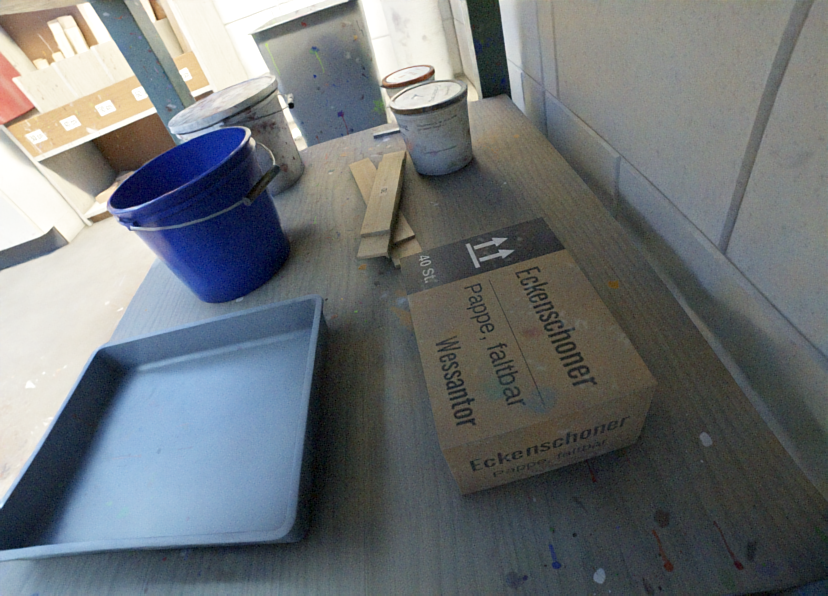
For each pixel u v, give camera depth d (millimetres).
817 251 281
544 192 598
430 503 329
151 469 413
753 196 333
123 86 1379
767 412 375
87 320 1152
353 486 356
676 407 329
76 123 1444
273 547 331
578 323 309
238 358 504
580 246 499
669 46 389
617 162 597
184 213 484
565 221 539
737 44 304
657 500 284
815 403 314
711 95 351
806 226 286
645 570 255
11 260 1700
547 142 704
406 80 774
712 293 432
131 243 1464
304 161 912
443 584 283
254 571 319
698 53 351
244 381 473
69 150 1698
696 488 281
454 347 324
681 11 355
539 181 622
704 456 295
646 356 371
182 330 503
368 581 296
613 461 314
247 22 1607
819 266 283
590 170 709
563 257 363
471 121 844
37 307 1317
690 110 387
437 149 667
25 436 856
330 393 436
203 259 537
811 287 294
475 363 308
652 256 560
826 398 302
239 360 501
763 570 237
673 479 291
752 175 328
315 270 600
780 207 306
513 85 1057
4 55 1482
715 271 418
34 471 402
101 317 1141
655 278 433
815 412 315
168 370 521
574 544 279
